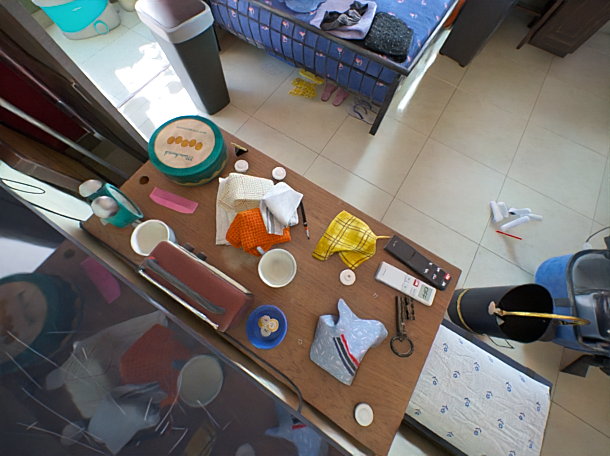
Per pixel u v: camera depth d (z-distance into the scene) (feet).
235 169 2.122
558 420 3.784
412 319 1.720
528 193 5.160
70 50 6.108
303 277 1.826
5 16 1.982
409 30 4.278
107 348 0.461
